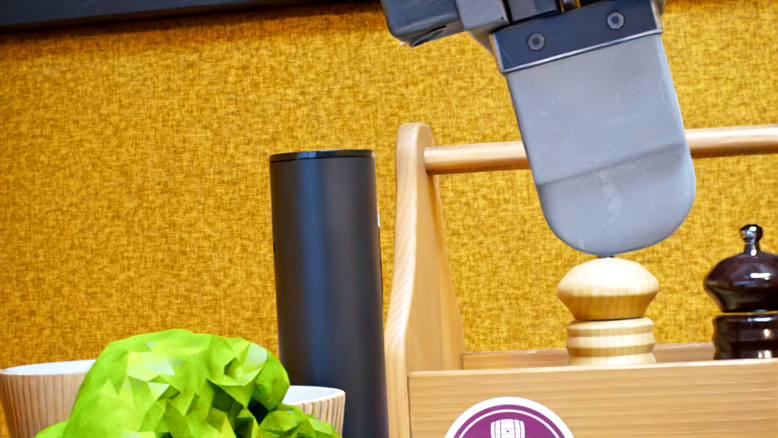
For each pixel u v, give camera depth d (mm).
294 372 713
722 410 768
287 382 466
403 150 857
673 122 383
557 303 1507
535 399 792
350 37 1556
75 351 1603
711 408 770
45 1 1577
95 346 1598
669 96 383
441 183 1531
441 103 1534
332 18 1562
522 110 388
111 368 435
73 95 1610
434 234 888
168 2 1551
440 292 895
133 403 428
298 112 1562
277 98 1567
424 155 874
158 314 1585
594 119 386
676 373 774
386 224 1541
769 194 1468
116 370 434
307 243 708
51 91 1615
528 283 1512
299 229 710
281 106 1566
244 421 472
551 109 387
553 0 386
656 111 383
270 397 461
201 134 1580
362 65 1552
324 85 1558
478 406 798
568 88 386
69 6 1572
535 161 389
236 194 1571
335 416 601
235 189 1571
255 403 478
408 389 808
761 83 1473
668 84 383
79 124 1607
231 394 455
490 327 1519
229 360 454
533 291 1511
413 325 829
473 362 939
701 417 771
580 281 849
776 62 1472
